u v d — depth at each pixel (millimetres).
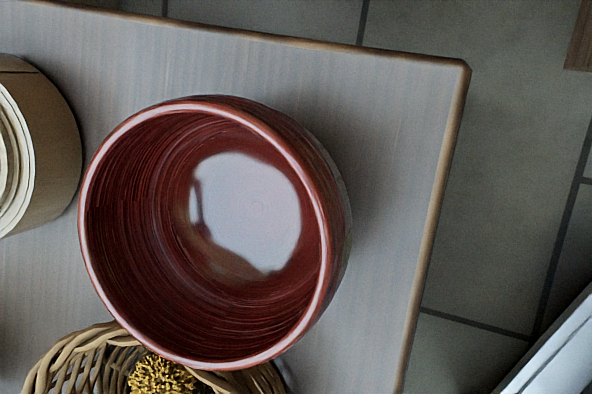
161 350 266
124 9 1217
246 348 266
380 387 324
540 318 1062
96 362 372
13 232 341
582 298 909
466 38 1013
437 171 292
